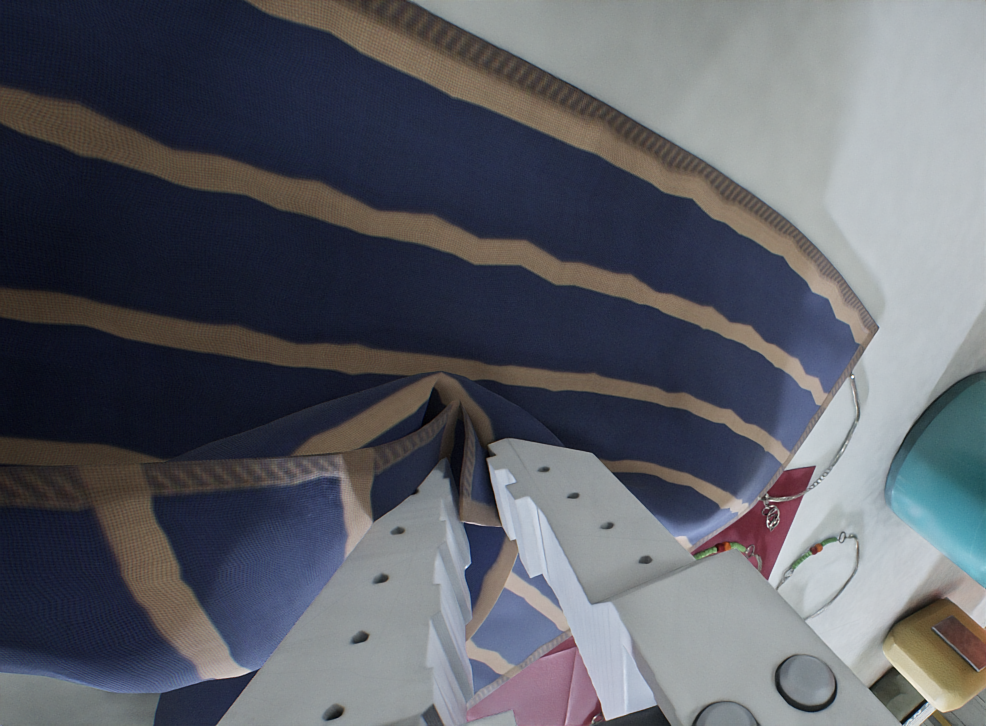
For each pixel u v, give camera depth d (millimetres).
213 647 67
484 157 83
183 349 75
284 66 66
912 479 219
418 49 72
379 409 79
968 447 203
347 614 66
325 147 72
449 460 97
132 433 78
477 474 93
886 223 142
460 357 96
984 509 198
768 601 61
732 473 149
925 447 213
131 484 55
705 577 63
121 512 56
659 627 57
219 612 66
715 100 99
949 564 371
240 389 80
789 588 244
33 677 91
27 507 51
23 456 73
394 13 69
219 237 71
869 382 182
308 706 56
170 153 65
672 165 100
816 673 53
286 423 75
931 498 214
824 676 53
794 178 118
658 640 56
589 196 95
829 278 140
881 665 434
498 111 81
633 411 129
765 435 157
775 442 165
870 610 332
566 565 78
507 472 93
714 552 184
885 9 107
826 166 121
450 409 85
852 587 290
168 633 62
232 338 77
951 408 211
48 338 68
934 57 120
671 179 102
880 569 298
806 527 219
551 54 81
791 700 52
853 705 53
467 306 92
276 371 82
